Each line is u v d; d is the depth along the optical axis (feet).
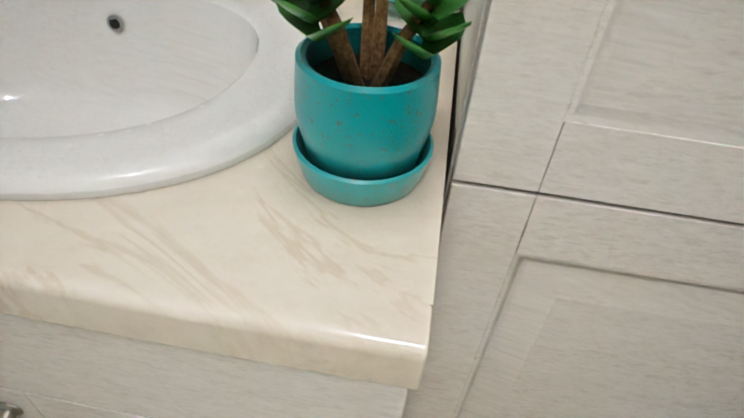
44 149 1.057
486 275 1.398
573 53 0.953
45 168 1.018
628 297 1.391
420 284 0.938
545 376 1.691
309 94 0.933
